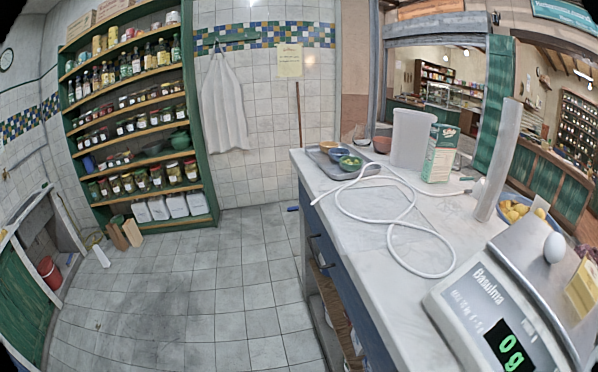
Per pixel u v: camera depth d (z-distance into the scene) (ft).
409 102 15.376
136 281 4.042
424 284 0.907
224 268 4.757
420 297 0.845
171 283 4.192
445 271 0.954
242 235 5.829
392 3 11.902
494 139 7.966
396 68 17.348
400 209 1.489
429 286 0.891
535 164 5.983
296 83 5.469
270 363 2.844
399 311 0.800
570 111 5.448
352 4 4.182
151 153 4.661
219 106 5.221
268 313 3.766
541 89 7.299
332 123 6.400
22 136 1.873
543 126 8.166
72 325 2.176
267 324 3.546
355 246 1.189
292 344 3.188
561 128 7.113
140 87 4.299
